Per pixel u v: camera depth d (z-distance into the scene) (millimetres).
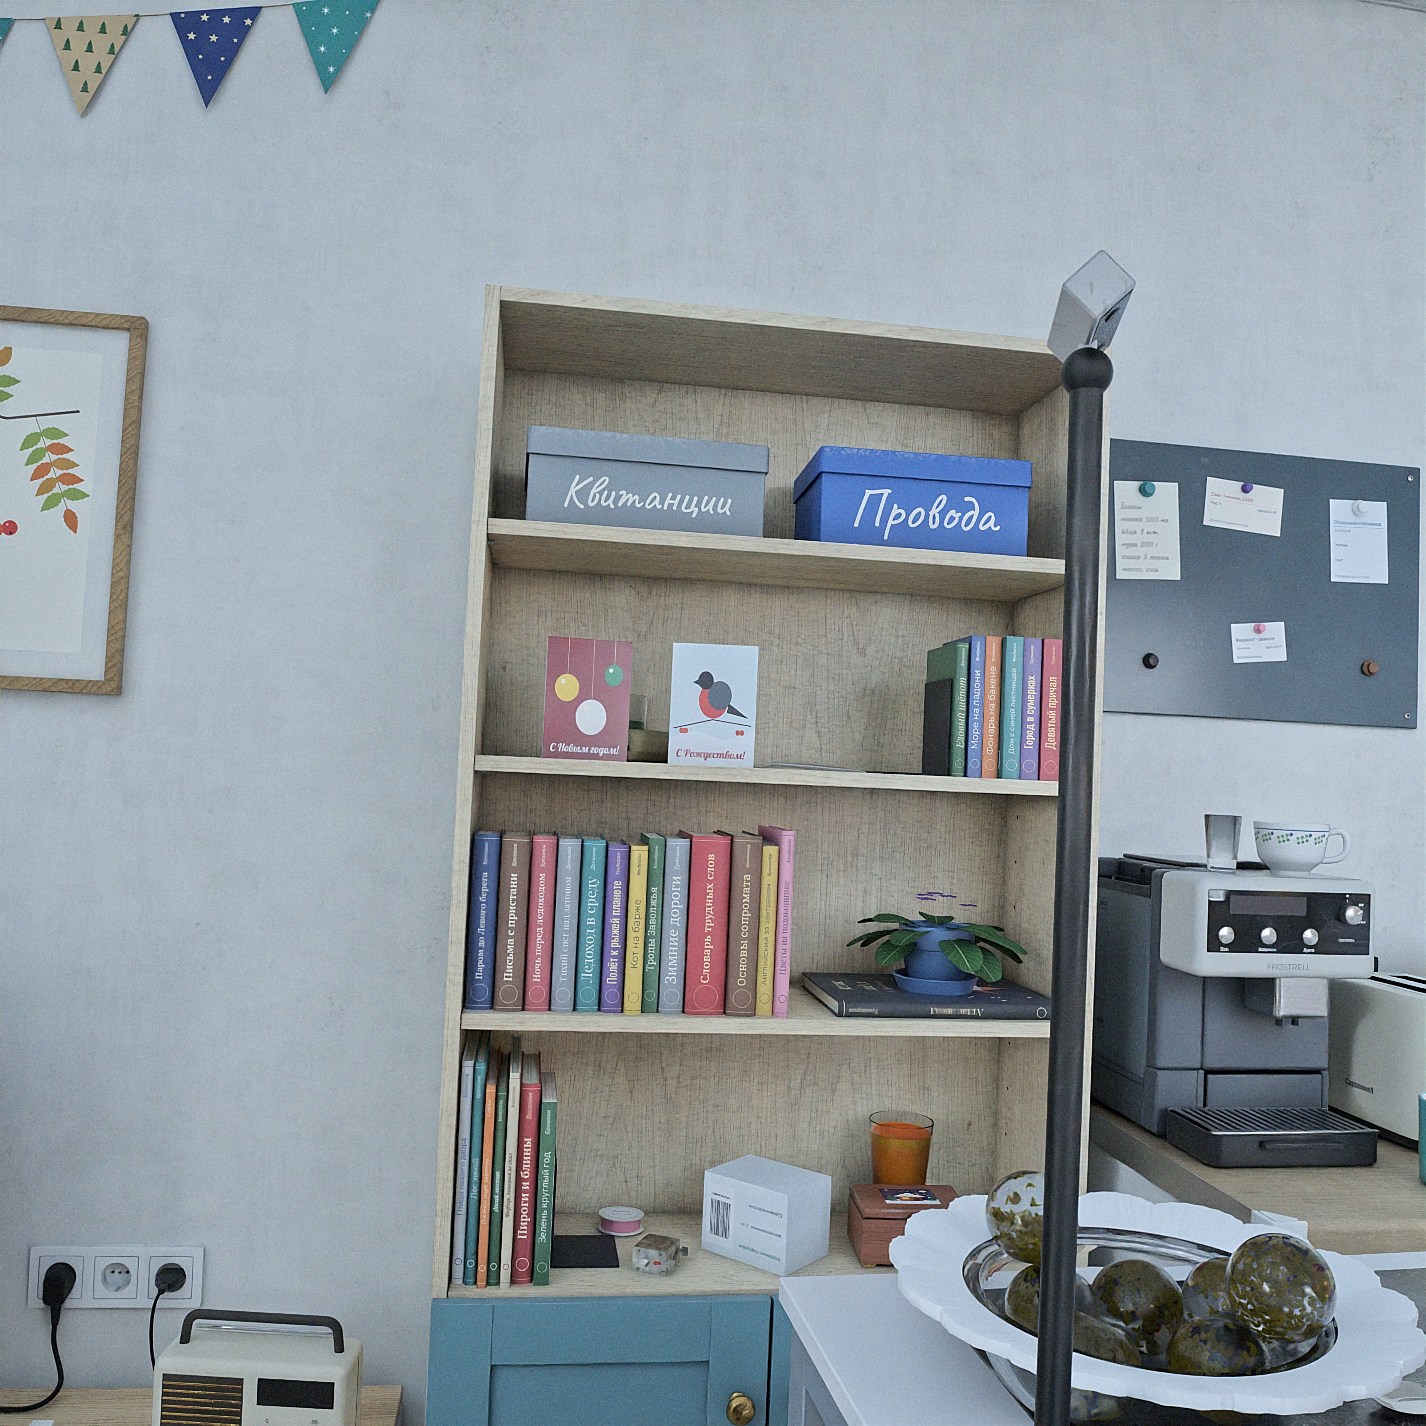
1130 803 1862
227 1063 1661
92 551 1654
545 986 1457
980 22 1882
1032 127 1887
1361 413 1946
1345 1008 1637
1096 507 652
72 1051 1633
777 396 1769
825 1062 1738
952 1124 1760
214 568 1687
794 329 1513
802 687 1756
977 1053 1770
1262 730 1898
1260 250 1933
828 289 1829
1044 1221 639
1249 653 1886
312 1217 1668
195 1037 1657
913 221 1852
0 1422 1499
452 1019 1415
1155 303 1903
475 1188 1431
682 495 1505
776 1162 1621
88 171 1685
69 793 1647
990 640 1557
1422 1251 1251
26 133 1675
